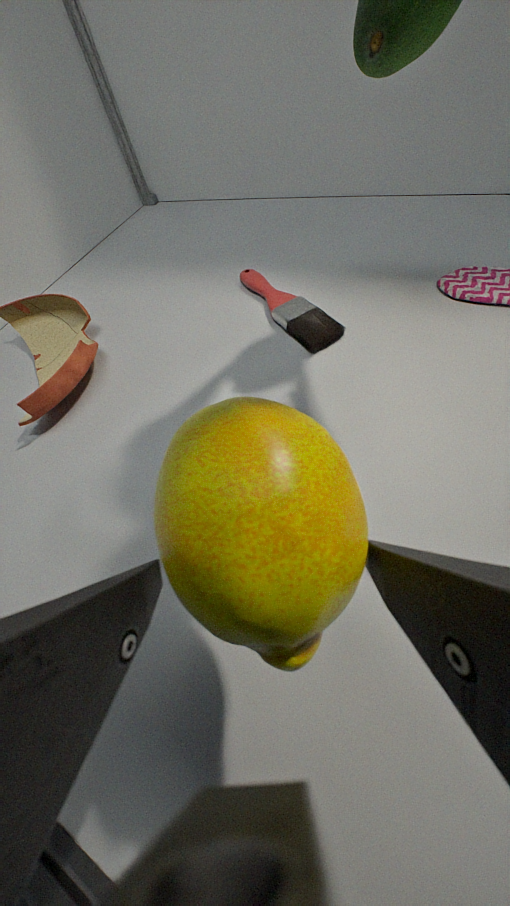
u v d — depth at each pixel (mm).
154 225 628
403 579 73
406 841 154
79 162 551
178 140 572
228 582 69
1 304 510
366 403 300
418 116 420
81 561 269
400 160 467
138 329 440
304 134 488
